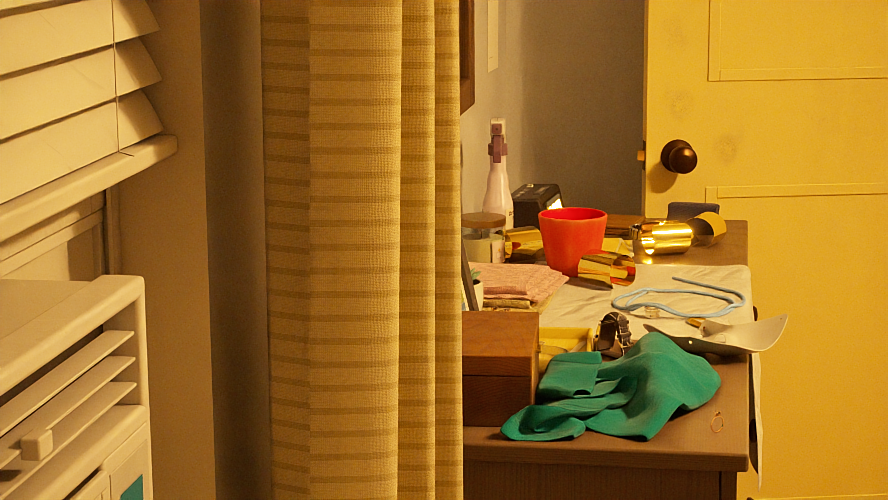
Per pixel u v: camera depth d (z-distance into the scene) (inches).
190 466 67.56
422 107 66.02
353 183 62.85
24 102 52.75
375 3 61.77
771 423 142.62
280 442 68.78
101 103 60.45
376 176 62.92
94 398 53.44
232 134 68.62
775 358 141.59
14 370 45.32
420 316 67.52
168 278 66.23
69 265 63.17
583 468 82.19
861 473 144.23
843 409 143.00
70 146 56.42
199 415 67.10
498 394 84.22
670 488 81.75
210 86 65.61
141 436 55.19
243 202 70.40
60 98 55.26
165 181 65.51
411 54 65.65
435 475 71.83
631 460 81.28
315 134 62.44
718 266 117.91
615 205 148.95
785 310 140.89
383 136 62.71
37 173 53.39
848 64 137.52
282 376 68.15
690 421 85.21
